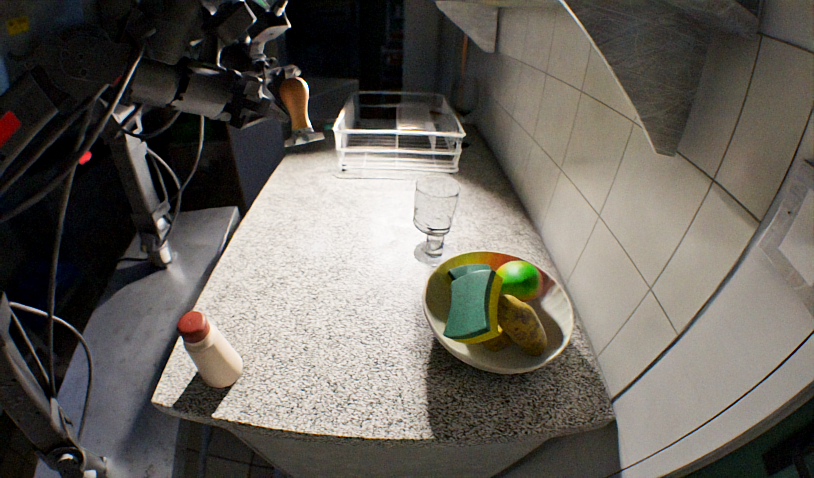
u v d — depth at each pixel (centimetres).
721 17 12.0
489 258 51.5
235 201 242.7
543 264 56.4
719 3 11.4
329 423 34.4
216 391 36.4
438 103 213.3
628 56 20.3
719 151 19.6
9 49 67.7
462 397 37.1
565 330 39.6
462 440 32.9
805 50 7.5
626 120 34.2
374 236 62.5
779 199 13.3
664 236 28.4
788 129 11.3
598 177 42.1
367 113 417.7
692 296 23.5
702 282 22.3
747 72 14.3
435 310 45.4
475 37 83.8
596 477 32.8
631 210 34.6
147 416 39.8
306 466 59.6
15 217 122.9
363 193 75.0
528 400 36.1
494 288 38.7
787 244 11.9
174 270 67.2
